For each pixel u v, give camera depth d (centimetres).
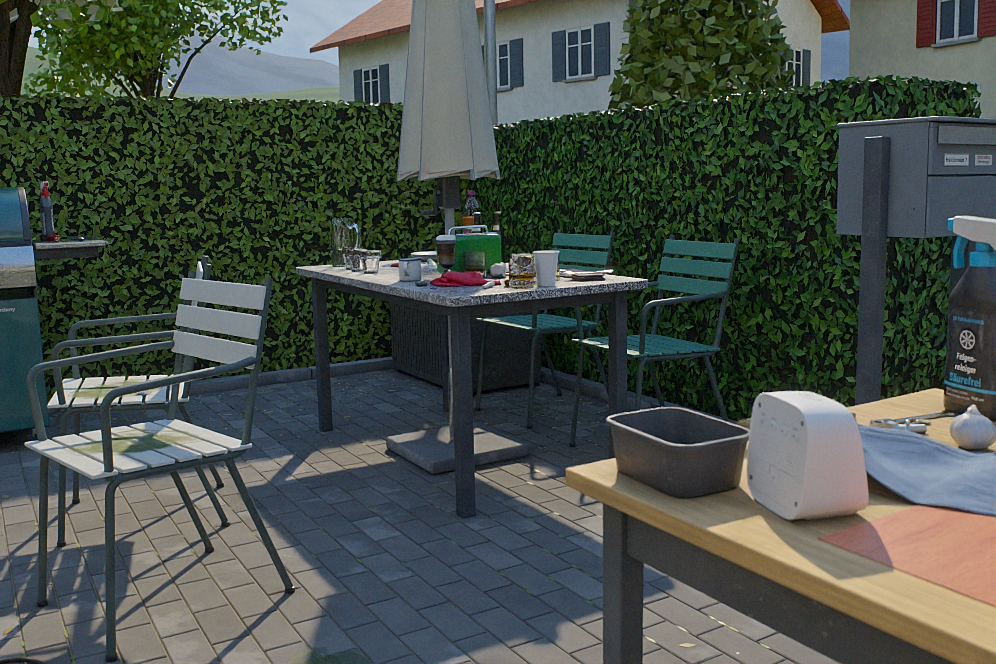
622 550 102.5
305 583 254.2
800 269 359.4
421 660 211.8
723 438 100.3
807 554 78.9
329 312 545.4
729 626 223.7
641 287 320.8
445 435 383.9
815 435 83.8
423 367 512.1
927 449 100.8
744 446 95.4
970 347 121.4
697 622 226.3
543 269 306.8
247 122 506.3
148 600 244.7
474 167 344.7
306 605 240.7
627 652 104.8
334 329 548.3
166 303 495.0
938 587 71.5
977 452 105.5
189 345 256.9
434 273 364.0
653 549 98.6
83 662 211.8
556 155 495.4
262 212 515.8
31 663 211.4
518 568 261.7
